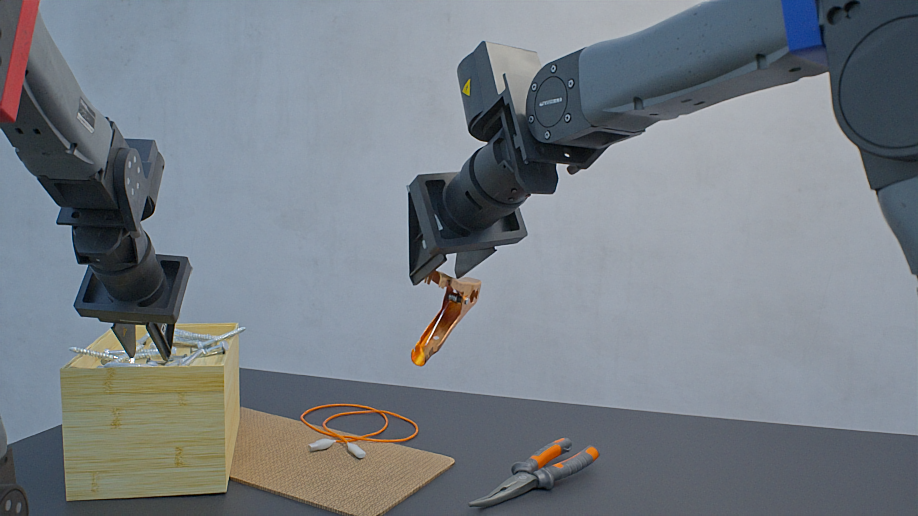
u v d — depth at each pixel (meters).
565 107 0.470
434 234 0.587
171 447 0.736
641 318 1.387
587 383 1.422
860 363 1.290
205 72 1.594
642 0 1.346
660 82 0.393
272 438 0.939
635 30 1.353
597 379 1.416
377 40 1.486
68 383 0.702
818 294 1.301
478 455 0.926
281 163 1.560
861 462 0.948
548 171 0.532
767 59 0.337
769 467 0.920
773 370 1.330
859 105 0.277
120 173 0.538
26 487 0.738
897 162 0.277
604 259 1.397
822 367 1.307
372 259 1.521
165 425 0.732
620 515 0.755
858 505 0.798
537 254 1.430
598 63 0.431
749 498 0.813
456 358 1.488
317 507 0.741
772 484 0.859
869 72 0.273
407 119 1.480
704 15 0.363
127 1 1.636
